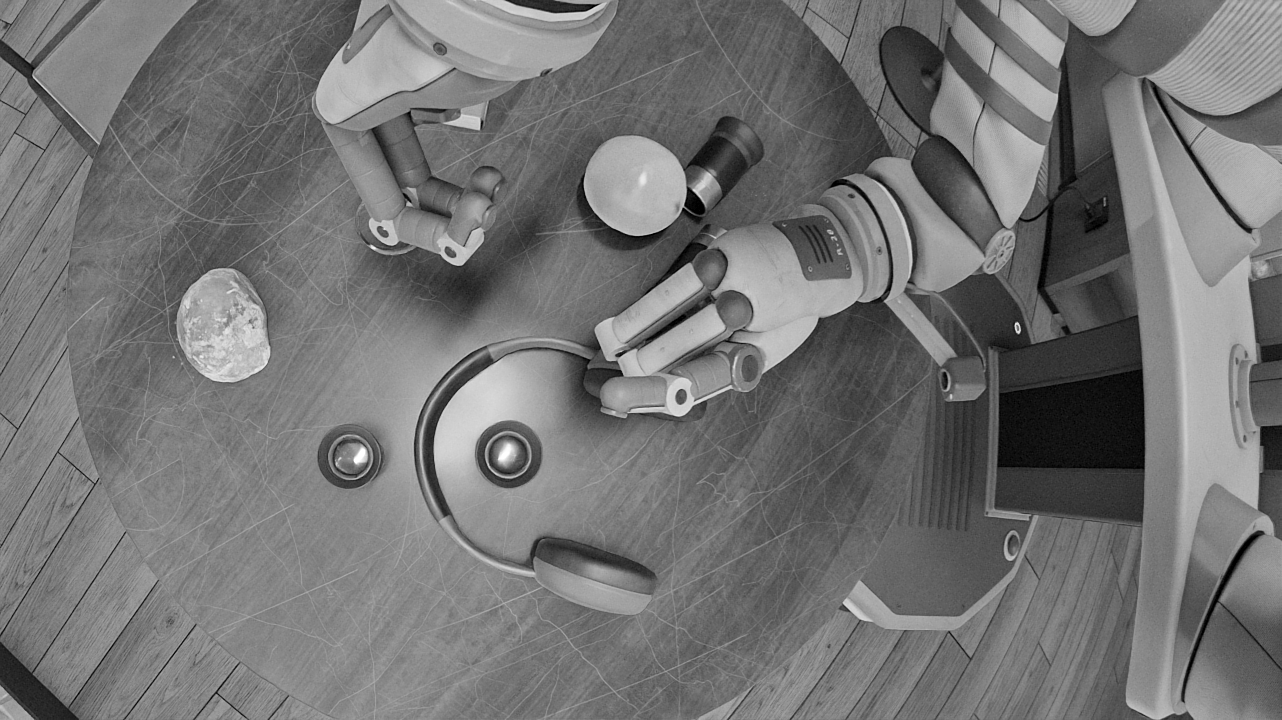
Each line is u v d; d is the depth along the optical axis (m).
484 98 0.173
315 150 0.511
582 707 0.437
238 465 0.529
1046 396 0.463
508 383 0.462
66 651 1.430
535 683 0.450
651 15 0.417
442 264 0.478
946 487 0.655
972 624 0.785
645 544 0.426
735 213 0.402
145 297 0.558
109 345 0.568
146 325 0.557
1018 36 0.100
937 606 0.653
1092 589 0.588
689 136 0.412
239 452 0.529
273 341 0.521
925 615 0.662
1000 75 0.128
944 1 0.725
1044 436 0.469
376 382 0.494
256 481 0.524
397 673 0.484
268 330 0.522
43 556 1.451
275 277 0.521
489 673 0.462
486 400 0.467
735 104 0.398
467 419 0.471
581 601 0.383
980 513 0.624
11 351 1.488
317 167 0.510
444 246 0.270
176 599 0.545
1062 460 0.419
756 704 0.966
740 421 0.403
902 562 0.684
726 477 0.407
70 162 1.448
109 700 1.394
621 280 0.434
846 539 0.371
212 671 1.317
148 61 0.562
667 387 0.255
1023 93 0.119
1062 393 0.419
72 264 0.582
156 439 0.552
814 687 0.925
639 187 0.372
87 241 0.578
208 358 0.501
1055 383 0.437
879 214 0.218
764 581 0.394
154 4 0.863
